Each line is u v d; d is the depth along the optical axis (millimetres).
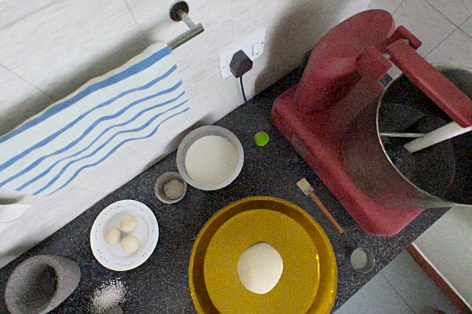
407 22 674
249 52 525
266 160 705
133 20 312
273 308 603
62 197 548
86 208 670
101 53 322
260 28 486
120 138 424
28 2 234
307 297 608
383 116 568
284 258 633
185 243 650
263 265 582
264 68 654
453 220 988
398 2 663
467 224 940
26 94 304
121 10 292
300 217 634
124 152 558
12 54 260
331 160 574
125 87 318
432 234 1157
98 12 278
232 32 452
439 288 1386
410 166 479
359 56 431
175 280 626
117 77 303
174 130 624
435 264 1294
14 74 277
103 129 371
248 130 730
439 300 1370
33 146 303
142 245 644
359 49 431
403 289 1386
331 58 430
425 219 657
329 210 667
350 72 451
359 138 471
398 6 669
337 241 646
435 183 526
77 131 331
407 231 650
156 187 655
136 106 368
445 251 1155
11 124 325
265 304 606
